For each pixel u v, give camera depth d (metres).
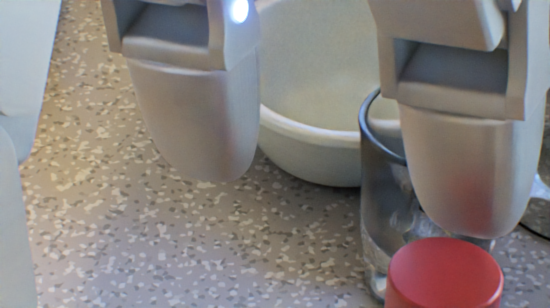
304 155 0.499
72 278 0.485
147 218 0.512
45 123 0.559
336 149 0.490
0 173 0.147
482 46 0.208
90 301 0.476
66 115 0.564
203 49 0.248
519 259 0.497
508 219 0.240
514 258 0.497
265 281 0.486
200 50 0.248
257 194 0.525
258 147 0.527
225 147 0.261
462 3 0.200
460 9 0.202
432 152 0.233
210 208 0.517
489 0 0.202
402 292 0.228
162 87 0.254
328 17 0.559
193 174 0.271
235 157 0.264
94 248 0.498
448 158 0.232
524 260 0.497
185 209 0.517
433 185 0.238
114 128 0.557
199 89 0.251
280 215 0.515
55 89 0.579
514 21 0.214
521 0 0.212
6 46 0.144
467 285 0.230
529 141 0.232
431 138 0.231
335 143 0.487
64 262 0.492
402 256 0.235
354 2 0.557
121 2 0.254
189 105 0.254
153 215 0.514
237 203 0.520
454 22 0.205
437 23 0.207
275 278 0.487
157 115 0.260
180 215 0.514
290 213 0.516
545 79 0.228
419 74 0.231
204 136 0.259
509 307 0.477
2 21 0.143
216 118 0.256
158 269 0.490
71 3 0.634
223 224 0.510
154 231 0.506
